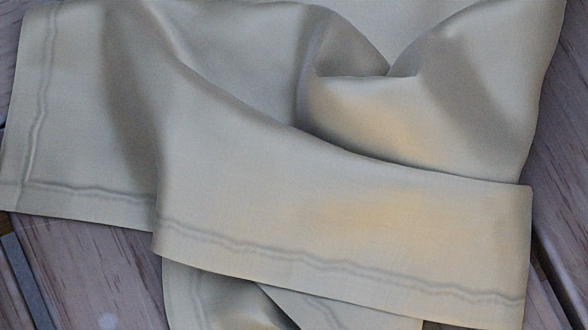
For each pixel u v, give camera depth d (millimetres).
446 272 470
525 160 476
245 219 467
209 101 469
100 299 482
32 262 486
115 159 494
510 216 471
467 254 470
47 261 485
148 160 488
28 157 495
